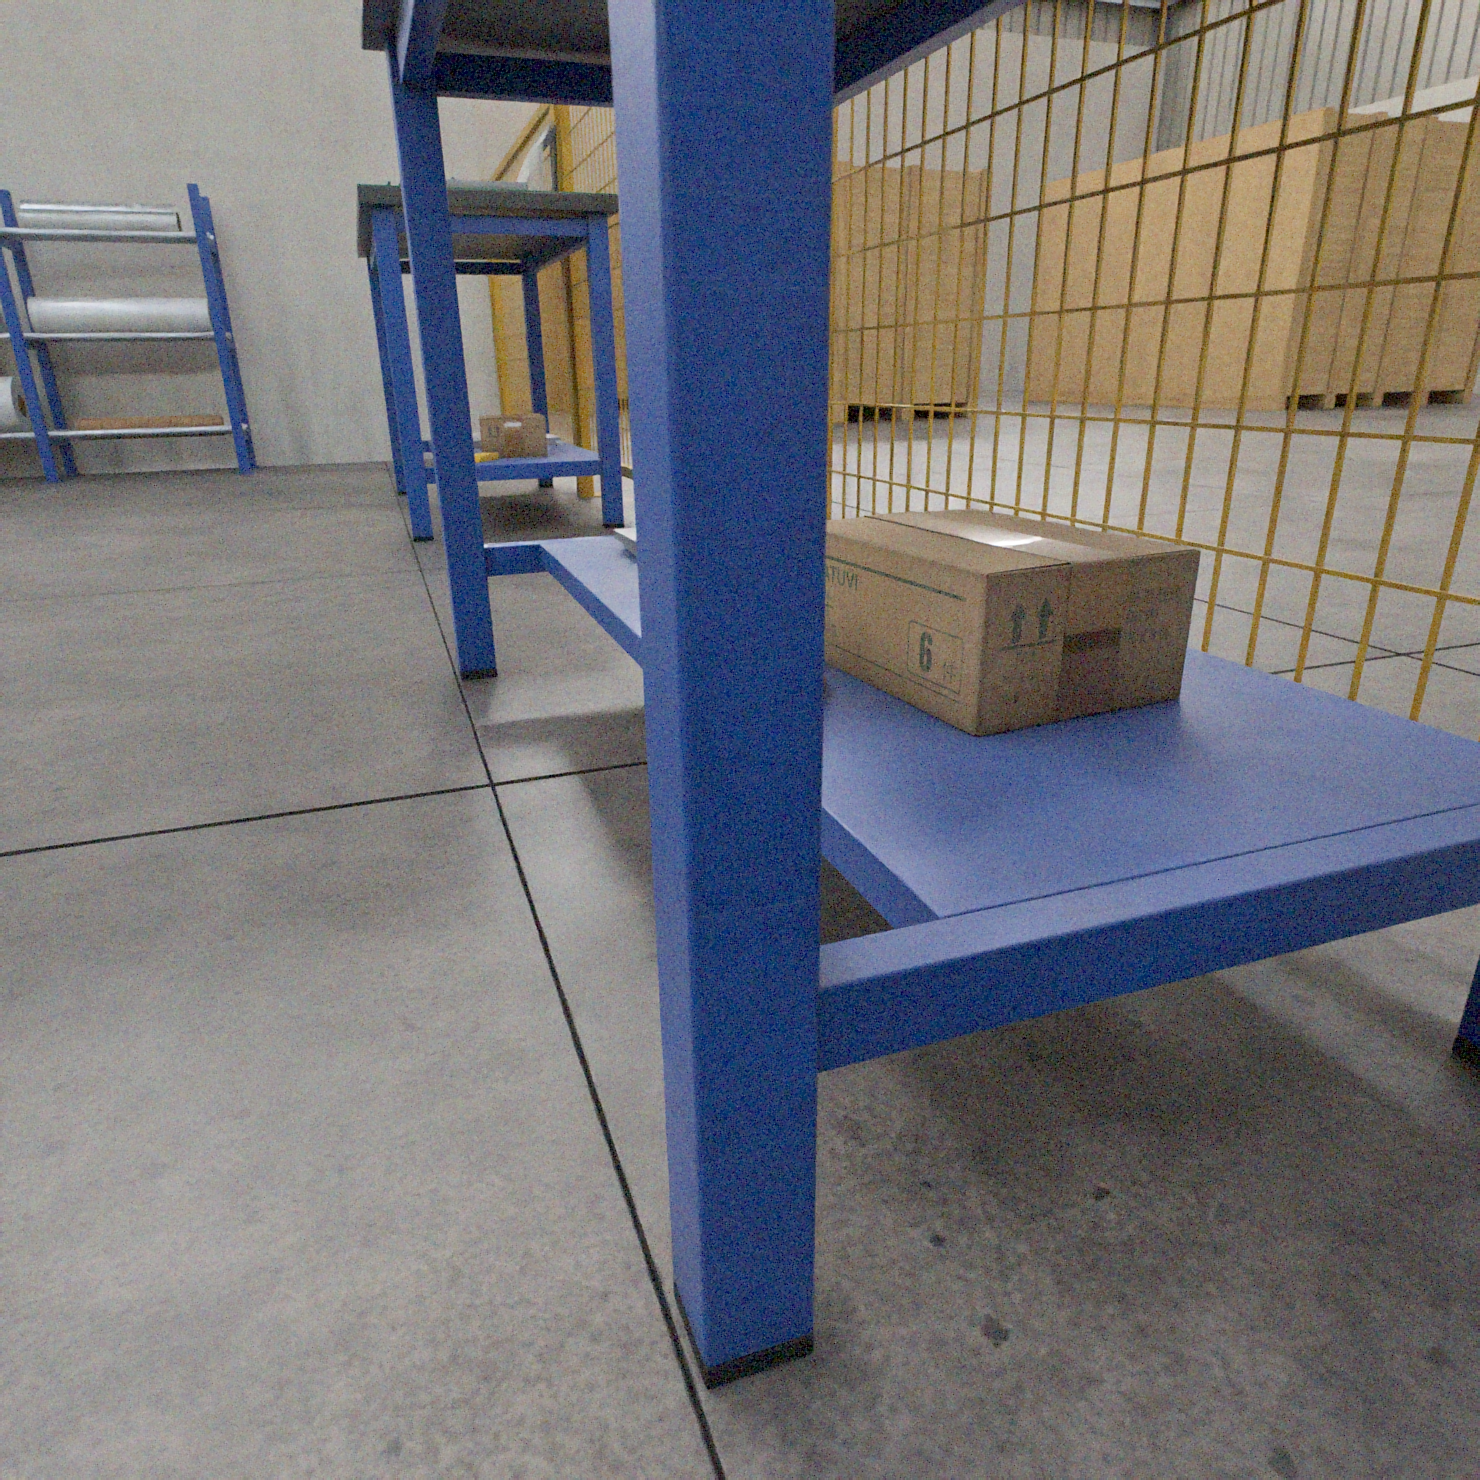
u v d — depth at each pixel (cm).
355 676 142.1
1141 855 48.0
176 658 152.7
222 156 429.2
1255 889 44.9
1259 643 150.8
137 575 217.3
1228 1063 61.0
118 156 417.5
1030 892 44.9
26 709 130.3
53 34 398.3
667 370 27.9
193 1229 50.4
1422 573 197.2
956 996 40.7
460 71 116.6
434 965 72.5
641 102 26.8
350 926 77.8
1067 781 56.6
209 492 370.2
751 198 27.0
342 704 130.1
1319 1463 38.9
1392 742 61.5
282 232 445.3
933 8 99.7
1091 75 92.1
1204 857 47.7
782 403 29.1
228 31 416.2
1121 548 67.1
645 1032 64.8
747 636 31.2
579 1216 50.8
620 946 74.5
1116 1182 52.3
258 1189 52.8
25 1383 42.8
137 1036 65.3
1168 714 67.1
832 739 63.6
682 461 28.7
